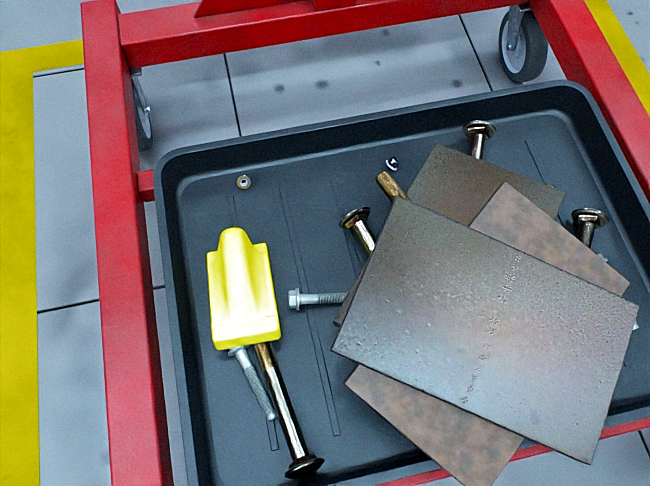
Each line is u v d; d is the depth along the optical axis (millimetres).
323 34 872
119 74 782
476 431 549
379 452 597
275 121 1008
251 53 1072
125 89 782
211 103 1024
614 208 715
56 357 832
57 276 883
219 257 648
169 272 635
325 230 704
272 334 612
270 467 590
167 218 669
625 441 789
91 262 894
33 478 763
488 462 544
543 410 548
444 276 563
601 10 1124
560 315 569
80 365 827
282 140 719
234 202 718
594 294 577
